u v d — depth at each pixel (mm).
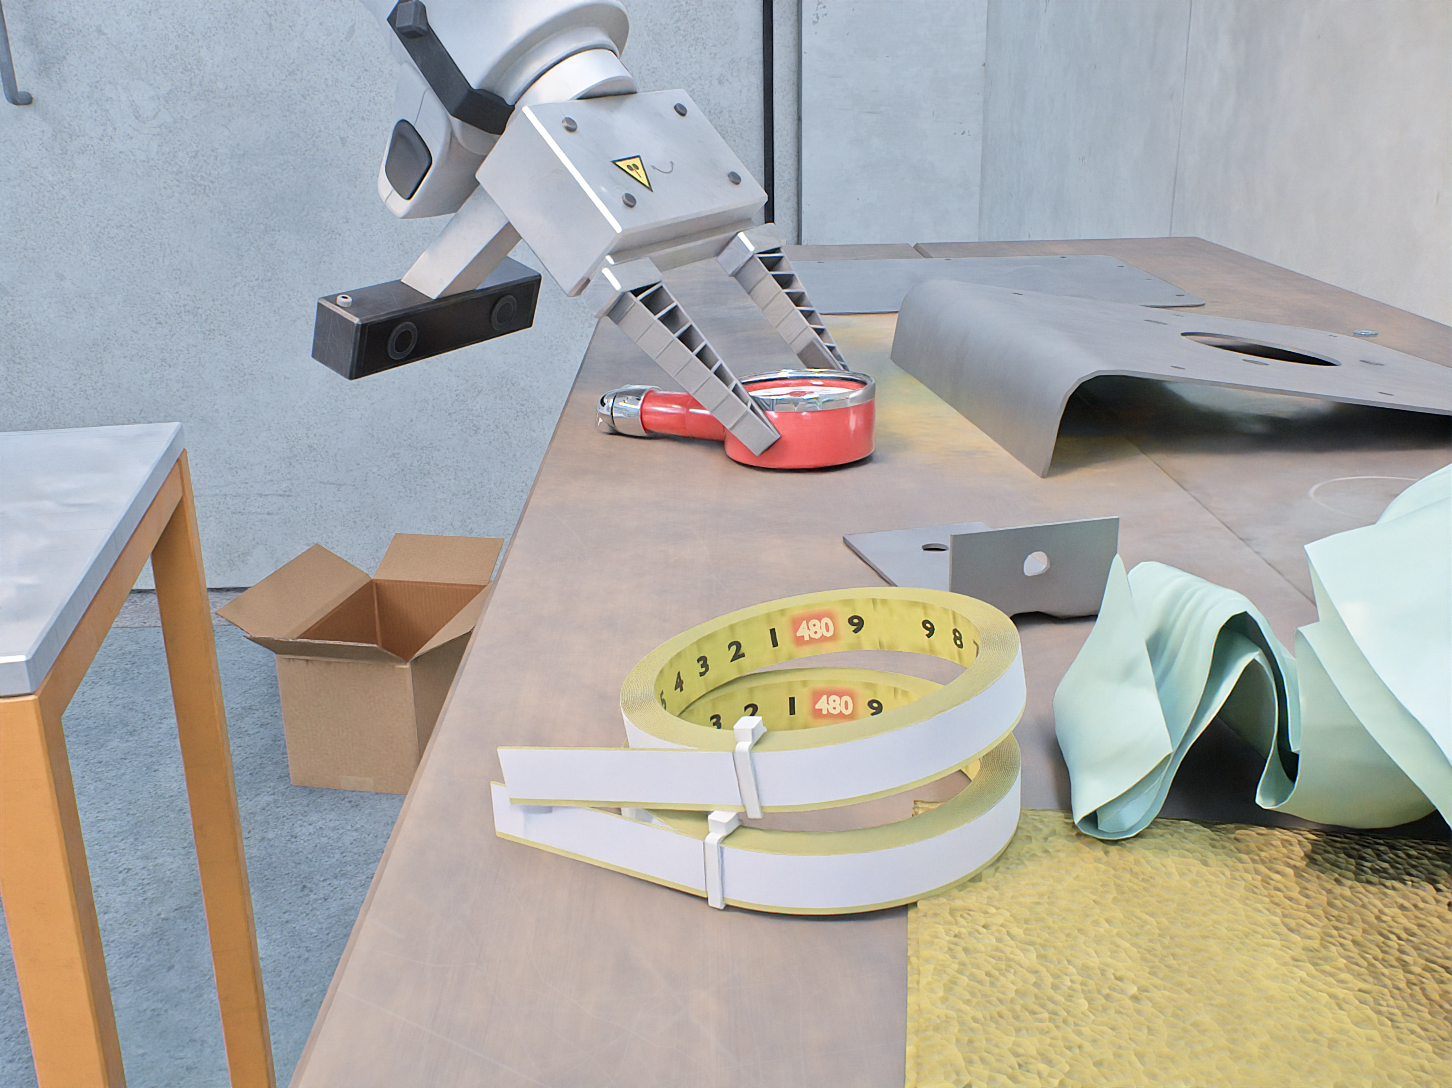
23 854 557
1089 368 537
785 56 2364
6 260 2514
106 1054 596
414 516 2681
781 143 2408
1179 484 547
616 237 532
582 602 428
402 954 261
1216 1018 236
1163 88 1395
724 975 253
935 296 716
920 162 2321
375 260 2526
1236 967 249
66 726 2189
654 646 395
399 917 272
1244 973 247
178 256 2517
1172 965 250
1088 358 553
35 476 766
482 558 2210
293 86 2430
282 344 2571
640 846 278
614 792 279
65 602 589
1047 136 1866
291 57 2415
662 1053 234
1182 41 1339
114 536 680
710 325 870
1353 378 609
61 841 559
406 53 576
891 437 608
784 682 335
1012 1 2063
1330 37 1026
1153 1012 238
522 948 262
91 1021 585
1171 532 481
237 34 2402
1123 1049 229
